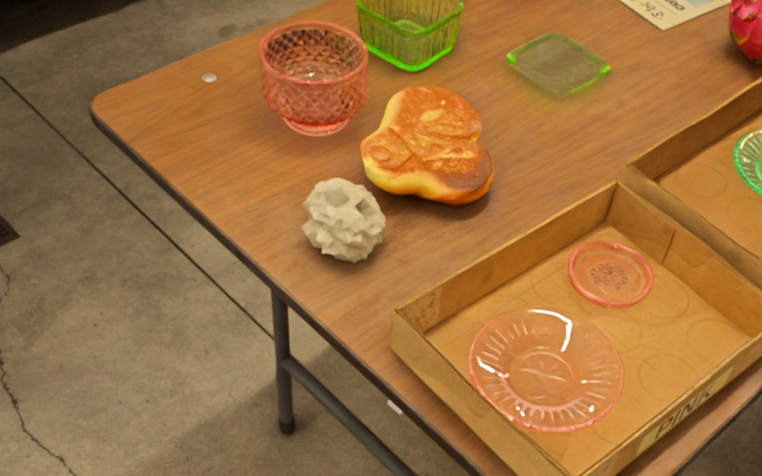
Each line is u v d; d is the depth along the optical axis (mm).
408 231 950
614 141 1080
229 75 1073
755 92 1097
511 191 1006
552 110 1102
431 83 1108
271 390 1707
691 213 932
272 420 1668
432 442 1678
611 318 903
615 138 1083
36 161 2002
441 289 837
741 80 1186
